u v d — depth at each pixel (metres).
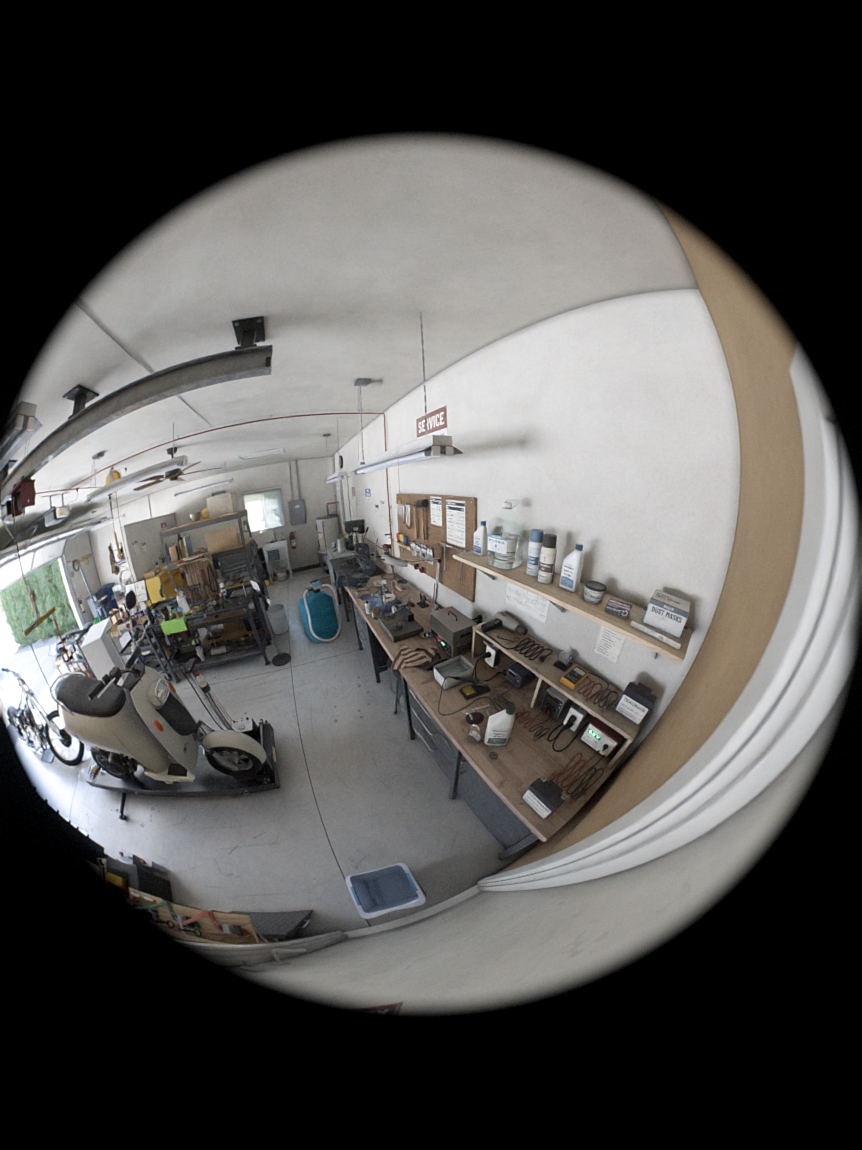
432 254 0.355
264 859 0.670
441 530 1.867
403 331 0.885
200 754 1.175
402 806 1.249
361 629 2.681
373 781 1.439
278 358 0.918
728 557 0.385
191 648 2.418
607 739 0.702
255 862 0.621
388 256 0.357
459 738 0.960
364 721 2.000
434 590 2.043
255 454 3.468
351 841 0.962
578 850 0.193
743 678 0.104
